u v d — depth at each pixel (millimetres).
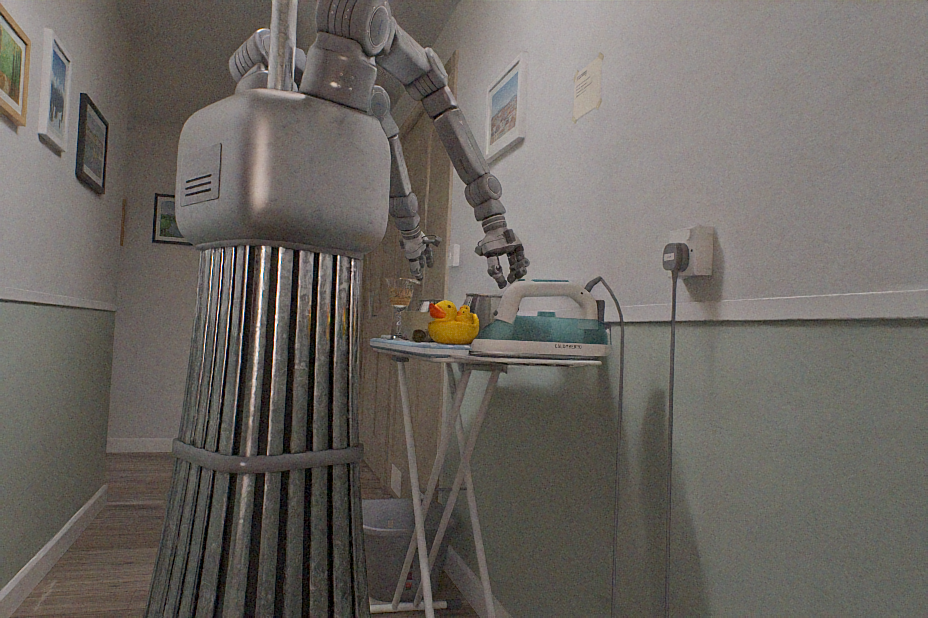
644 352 1412
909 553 832
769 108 1102
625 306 1483
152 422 4878
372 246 1441
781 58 1083
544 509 1846
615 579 1359
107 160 3113
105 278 3200
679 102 1343
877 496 876
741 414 1124
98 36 2847
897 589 844
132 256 4867
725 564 1143
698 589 1207
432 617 1659
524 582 1951
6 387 2011
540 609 1837
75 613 2163
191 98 4425
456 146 1706
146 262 4891
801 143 1032
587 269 1679
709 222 1231
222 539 1257
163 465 4427
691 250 1217
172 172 4952
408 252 2105
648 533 1364
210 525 1265
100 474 3342
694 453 1236
